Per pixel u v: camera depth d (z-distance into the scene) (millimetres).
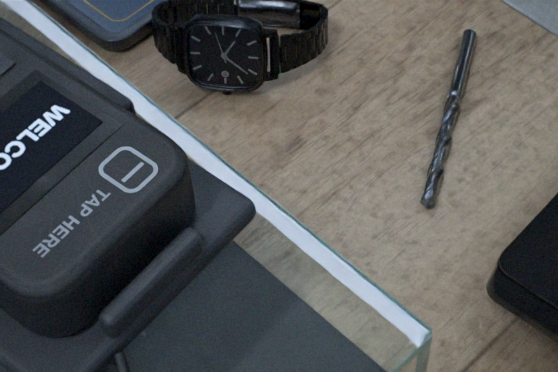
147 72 551
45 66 383
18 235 341
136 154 358
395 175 508
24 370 347
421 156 514
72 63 405
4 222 343
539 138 518
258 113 533
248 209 382
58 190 351
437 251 483
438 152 506
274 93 540
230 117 532
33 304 333
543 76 540
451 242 485
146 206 348
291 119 530
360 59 551
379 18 567
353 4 574
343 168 511
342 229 492
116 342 353
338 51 555
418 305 467
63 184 352
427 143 518
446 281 474
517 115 526
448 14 567
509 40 555
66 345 352
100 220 343
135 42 558
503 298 431
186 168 358
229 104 537
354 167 511
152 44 562
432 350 455
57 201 348
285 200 502
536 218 440
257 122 529
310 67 549
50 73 381
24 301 333
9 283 332
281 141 522
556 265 424
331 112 531
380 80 542
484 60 548
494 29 560
